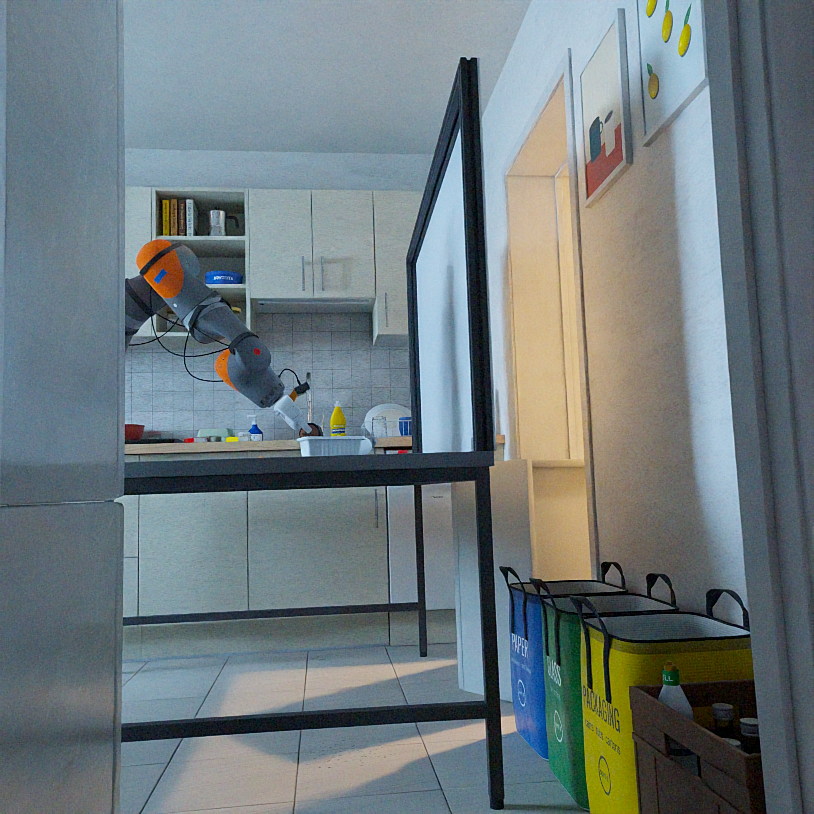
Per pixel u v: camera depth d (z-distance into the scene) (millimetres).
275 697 2664
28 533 1037
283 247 3787
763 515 897
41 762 1076
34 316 1075
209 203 3935
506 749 2063
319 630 3434
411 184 4238
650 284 1952
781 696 874
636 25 1964
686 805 1164
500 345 3571
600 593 2008
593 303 2356
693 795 1142
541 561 2525
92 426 1331
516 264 3343
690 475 1763
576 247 2463
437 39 3190
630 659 1397
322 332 4088
